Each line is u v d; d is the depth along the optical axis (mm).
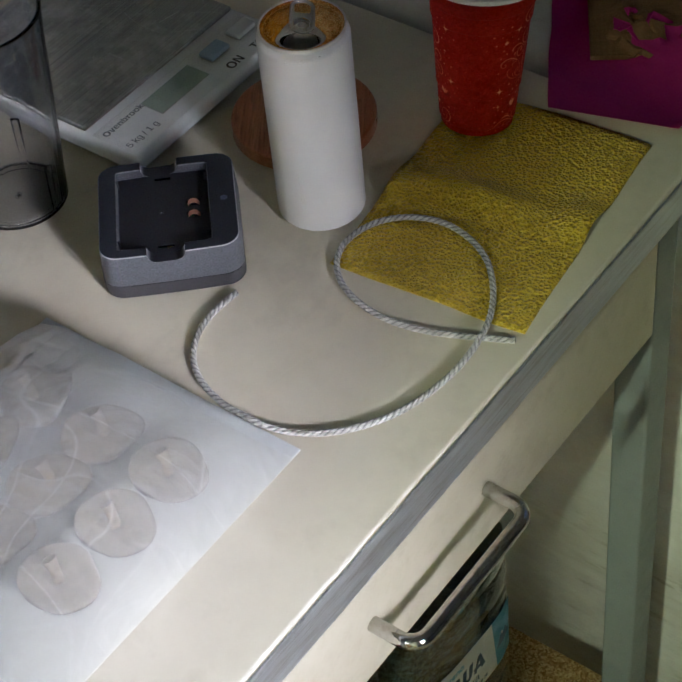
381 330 1114
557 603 1755
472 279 1135
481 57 1175
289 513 1022
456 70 1188
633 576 1516
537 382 1114
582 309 1128
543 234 1159
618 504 1464
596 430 1541
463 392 1074
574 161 1206
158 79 1276
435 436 1052
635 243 1159
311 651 1011
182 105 1254
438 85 1218
